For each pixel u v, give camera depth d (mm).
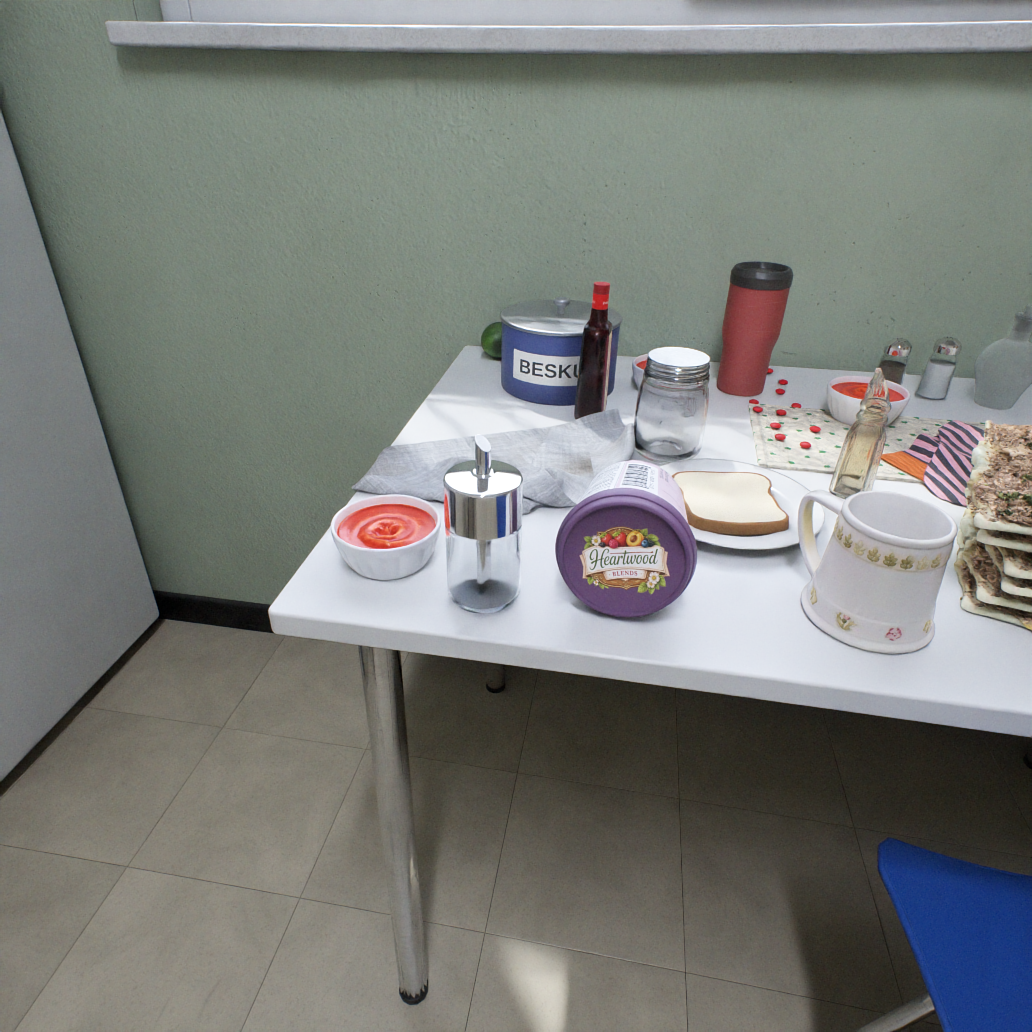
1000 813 1297
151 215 1238
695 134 1033
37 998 1021
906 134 991
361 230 1186
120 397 1440
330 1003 1016
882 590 551
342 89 1085
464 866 1191
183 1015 1003
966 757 1403
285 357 1329
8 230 1174
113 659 1527
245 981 1039
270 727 1442
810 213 1058
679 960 1070
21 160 1230
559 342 957
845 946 1093
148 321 1342
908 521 594
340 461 1424
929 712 535
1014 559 590
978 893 684
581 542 577
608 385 1027
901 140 995
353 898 1144
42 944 1083
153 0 1118
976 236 1037
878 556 542
